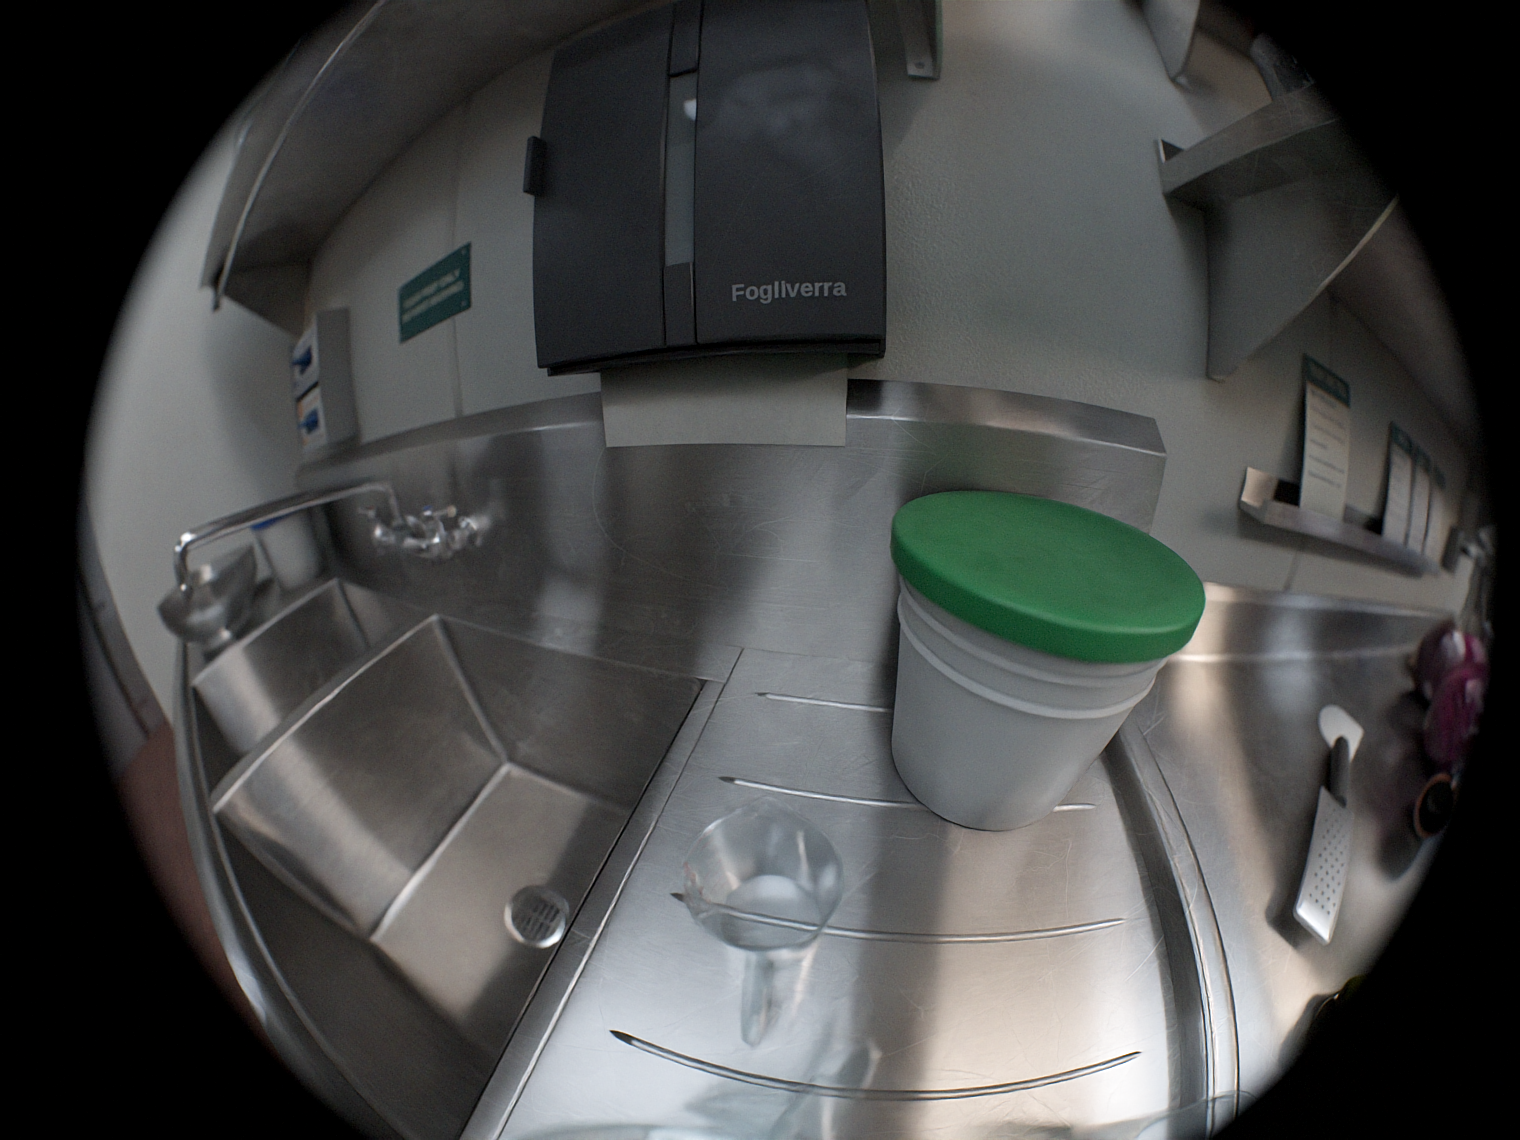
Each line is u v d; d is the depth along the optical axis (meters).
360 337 0.447
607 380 0.346
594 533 0.426
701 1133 0.064
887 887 0.206
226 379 0.315
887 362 0.346
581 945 0.160
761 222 0.220
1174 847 0.160
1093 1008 0.099
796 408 0.324
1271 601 0.294
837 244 0.218
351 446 0.566
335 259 0.378
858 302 0.233
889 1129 0.065
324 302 0.428
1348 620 0.241
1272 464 0.259
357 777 0.314
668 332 0.265
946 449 0.315
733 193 0.212
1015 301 0.293
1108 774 0.254
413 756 0.419
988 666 0.182
